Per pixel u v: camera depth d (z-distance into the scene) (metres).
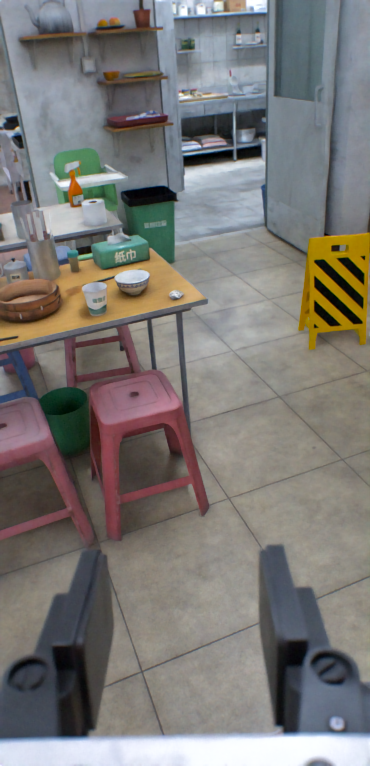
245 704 1.373
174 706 1.381
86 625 0.132
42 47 3.420
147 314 1.700
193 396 2.581
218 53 7.255
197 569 1.739
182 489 2.054
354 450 2.174
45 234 1.963
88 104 3.681
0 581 1.749
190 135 7.660
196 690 1.412
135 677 1.452
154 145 3.980
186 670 1.459
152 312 1.704
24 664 0.124
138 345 3.052
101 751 0.086
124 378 1.895
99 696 0.143
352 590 1.633
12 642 1.563
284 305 3.368
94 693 0.136
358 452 2.162
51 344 3.138
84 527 1.822
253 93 7.102
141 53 3.646
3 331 1.657
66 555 1.822
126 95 3.742
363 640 1.496
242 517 1.914
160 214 3.893
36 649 0.134
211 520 1.912
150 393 1.806
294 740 0.087
